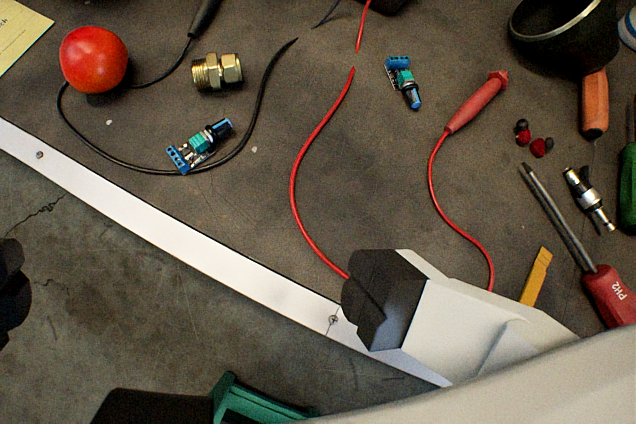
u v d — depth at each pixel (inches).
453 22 11.74
